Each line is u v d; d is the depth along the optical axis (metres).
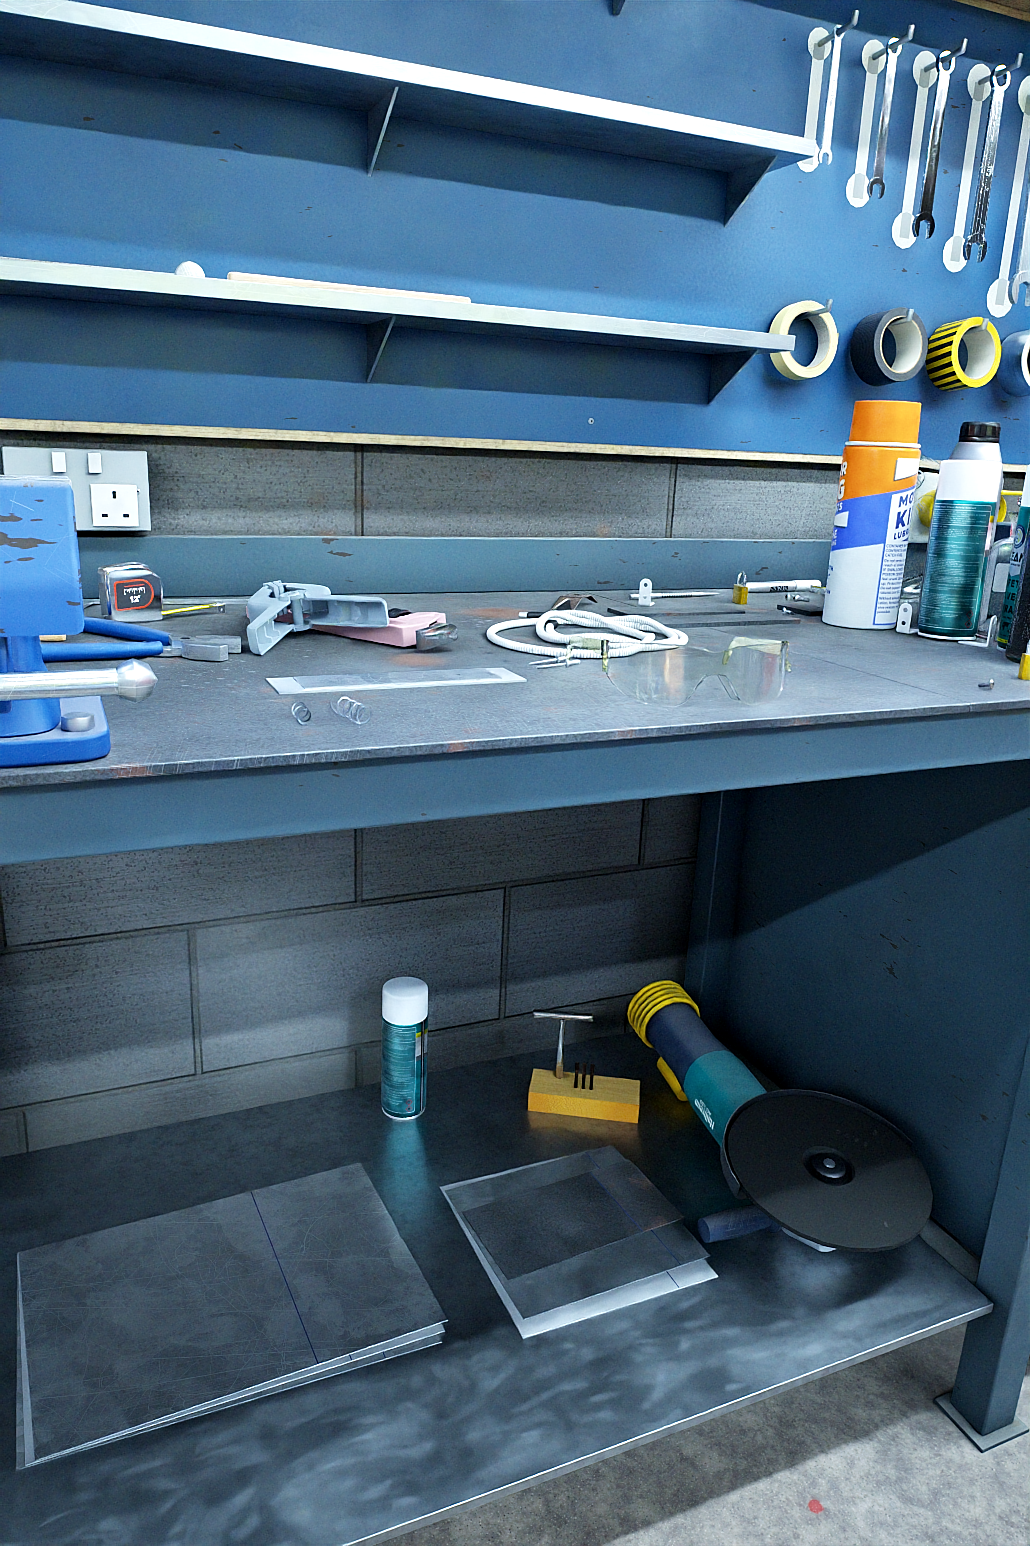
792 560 1.558
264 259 1.169
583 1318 1.116
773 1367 1.065
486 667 0.904
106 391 1.144
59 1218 1.228
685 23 1.279
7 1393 0.999
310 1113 1.442
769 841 1.551
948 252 1.520
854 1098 1.423
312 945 1.453
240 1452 0.951
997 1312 1.160
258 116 1.127
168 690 0.775
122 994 1.365
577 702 0.790
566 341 1.333
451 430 1.307
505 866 1.540
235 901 1.391
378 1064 1.550
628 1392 1.030
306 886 1.425
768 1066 1.597
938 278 1.526
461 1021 1.586
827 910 1.444
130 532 1.214
